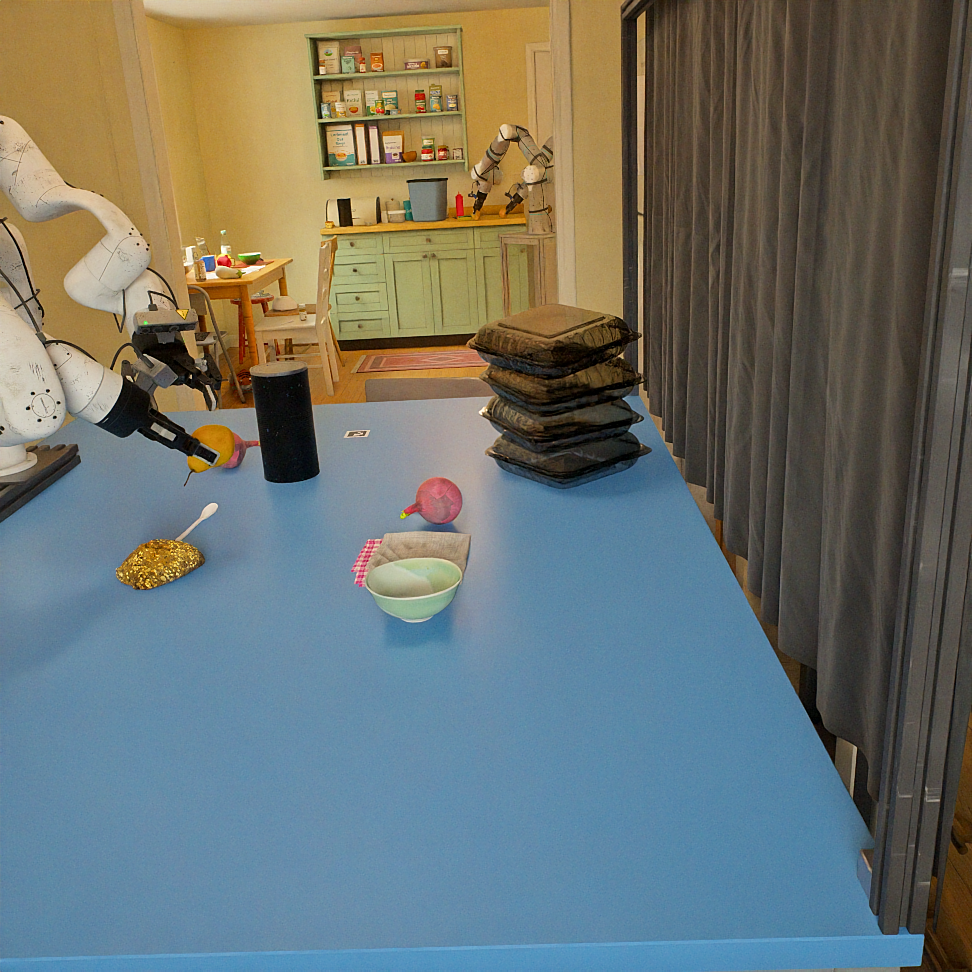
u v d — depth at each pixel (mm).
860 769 1465
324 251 5715
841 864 756
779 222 1009
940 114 657
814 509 982
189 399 3668
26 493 1688
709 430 1477
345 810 851
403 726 970
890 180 743
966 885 1207
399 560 1236
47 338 1220
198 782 901
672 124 1648
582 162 3376
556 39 3239
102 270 1468
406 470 1743
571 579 1273
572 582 1264
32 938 730
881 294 773
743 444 1265
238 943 714
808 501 989
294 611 1229
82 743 973
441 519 1457
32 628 1224
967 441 565
